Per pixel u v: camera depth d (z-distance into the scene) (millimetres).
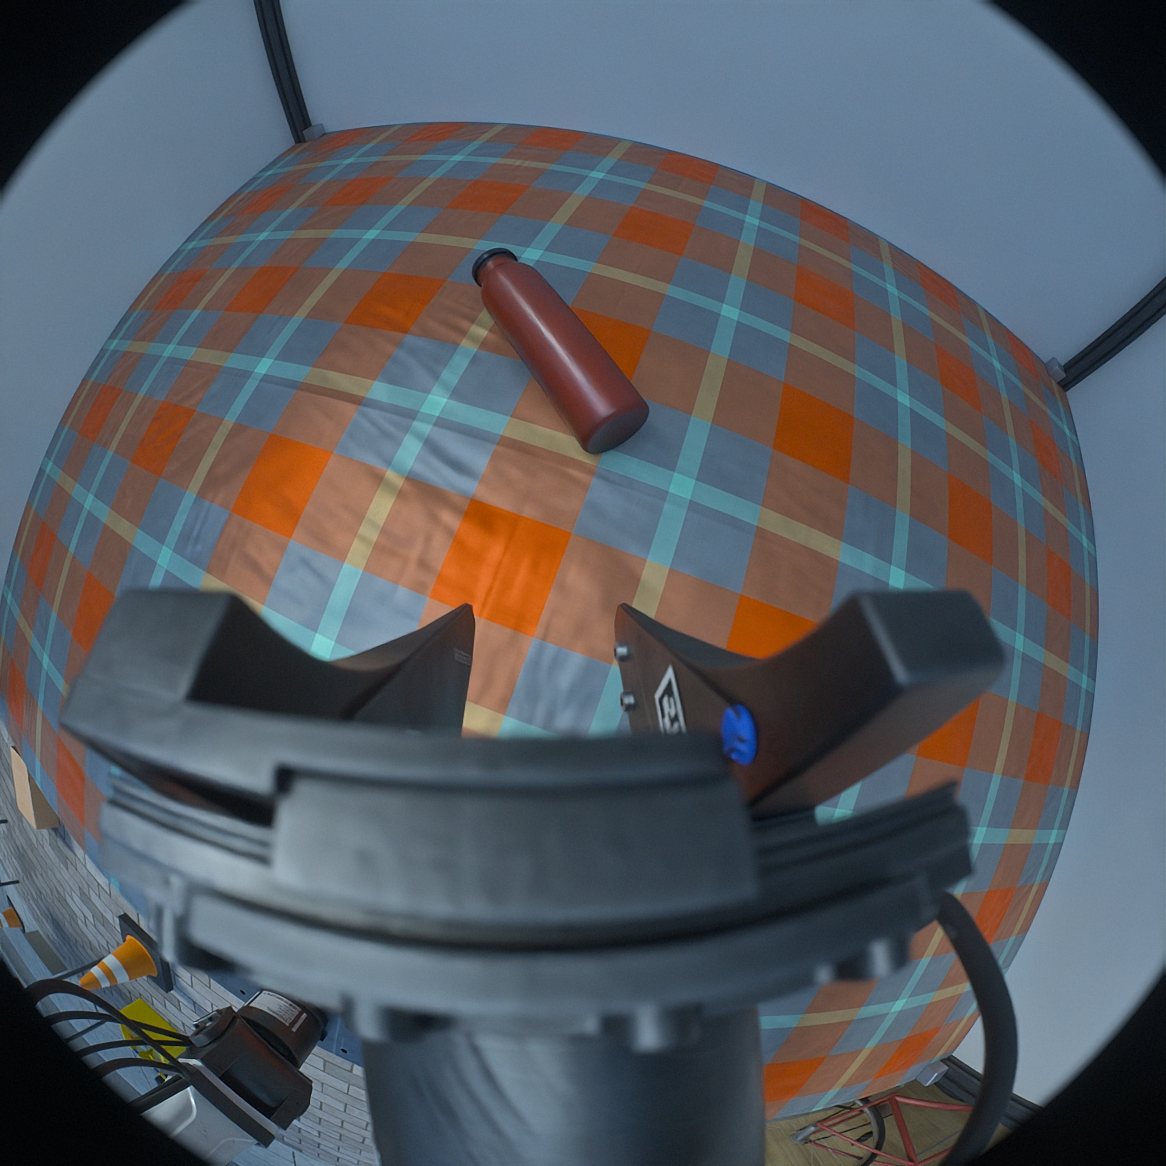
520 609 289
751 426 333
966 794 276
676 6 205
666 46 274
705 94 335
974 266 384
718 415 333
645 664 111
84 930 602
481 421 318
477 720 272
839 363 360
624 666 136
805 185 419
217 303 339
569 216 382
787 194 435
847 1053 208
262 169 420
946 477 343
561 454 315
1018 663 307
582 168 411
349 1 166
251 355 323
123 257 276
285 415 310
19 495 248
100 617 256
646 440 323
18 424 212
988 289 401
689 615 296
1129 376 263
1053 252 262
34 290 142
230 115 268
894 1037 209
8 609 232
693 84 324
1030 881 252
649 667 107
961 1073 135
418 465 307
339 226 370
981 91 127
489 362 330
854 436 341
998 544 333
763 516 316
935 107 198
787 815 69
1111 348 287
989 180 245
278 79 279
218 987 743
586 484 311
